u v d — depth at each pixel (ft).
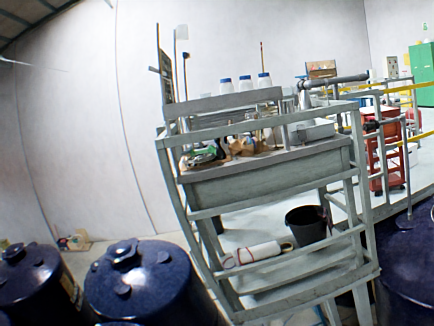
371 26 30.956
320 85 3.961
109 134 16.686
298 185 3.943
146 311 4.249
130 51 17.782
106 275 4.576
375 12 29.841
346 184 4.376
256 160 3.517
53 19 11.365
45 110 11.564
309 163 4.037
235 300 3.250
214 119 22.919
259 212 7.558
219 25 22.645
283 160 3.734
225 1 22.746
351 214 4.449
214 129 3.064
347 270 4.681
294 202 8.192
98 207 15.191
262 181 3.636
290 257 3.642
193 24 21.208
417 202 7.852
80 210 13.639
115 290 4.147
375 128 5.910
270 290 4.069
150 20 18.689
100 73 15.960
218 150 3.546
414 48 23.844
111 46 16.369
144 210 18.274
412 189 8.183
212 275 2.972
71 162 13.627
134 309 4.024
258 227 6.627
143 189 18.570
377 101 6.668
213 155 3.338
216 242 4.351
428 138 13.901
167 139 2.716
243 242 5.826
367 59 31.917
